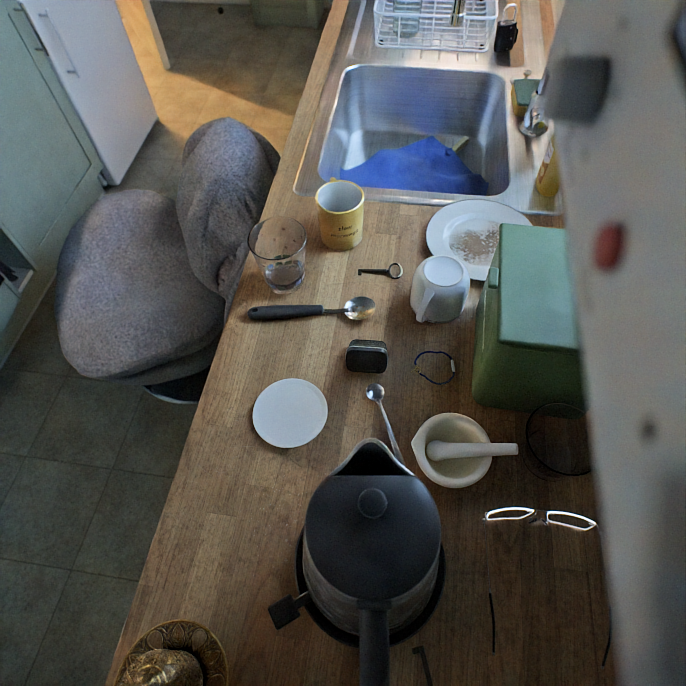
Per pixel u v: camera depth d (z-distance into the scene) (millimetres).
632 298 128
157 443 1667
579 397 646
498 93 1193
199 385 1754
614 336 136
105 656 1344
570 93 163
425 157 1280
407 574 405
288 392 735
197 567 616
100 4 2051
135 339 1312
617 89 153
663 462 106
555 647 560
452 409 720
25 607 1414
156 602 596
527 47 1232
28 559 1482
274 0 2992
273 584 603
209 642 558
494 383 656
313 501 440
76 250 1567
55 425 1714
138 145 2443
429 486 661
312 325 806
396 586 401
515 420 708
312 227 924
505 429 701
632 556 114
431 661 556
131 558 1475
